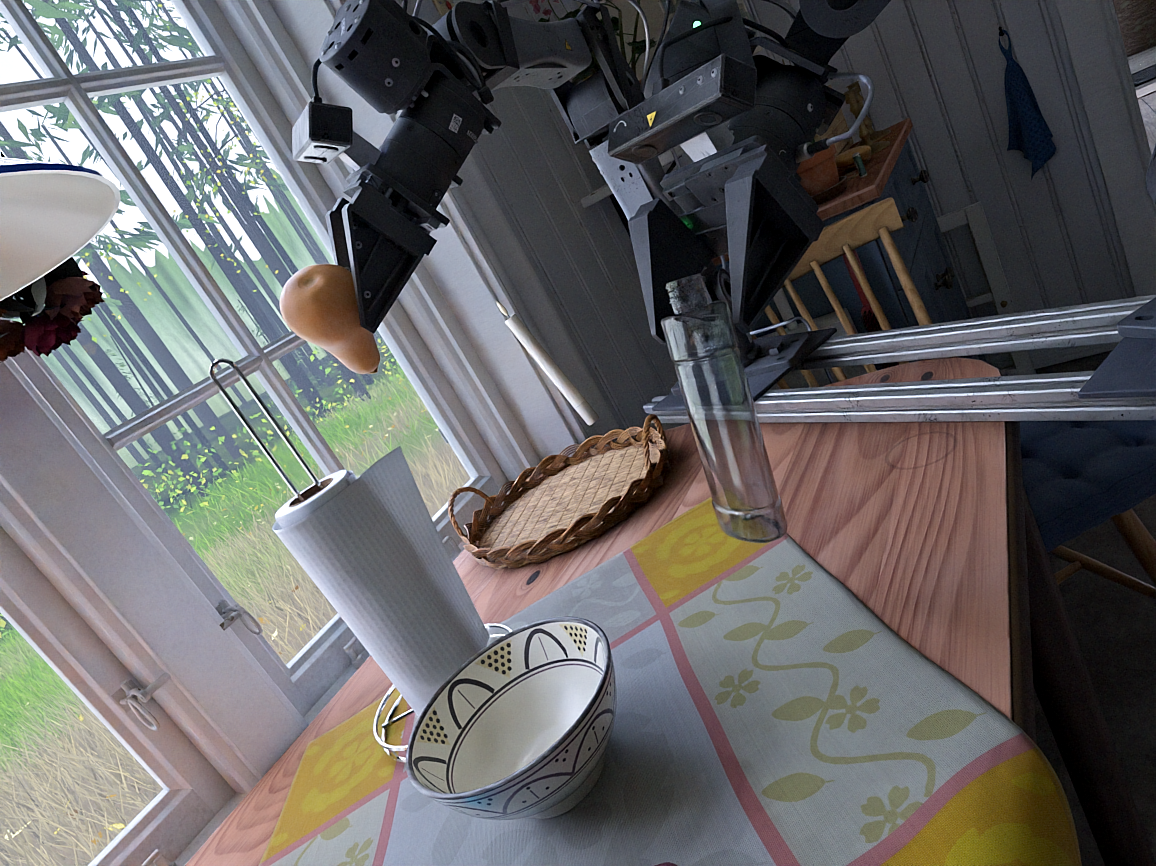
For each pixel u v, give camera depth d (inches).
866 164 63.51
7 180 15.78
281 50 38.64
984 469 23.29
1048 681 27.82
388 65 21.20
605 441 41.14
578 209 51.91
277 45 38.59
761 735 18.28
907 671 17.73
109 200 17.02
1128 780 41.81
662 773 18.80
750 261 18.93
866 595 20.89
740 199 18.12
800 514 26.32
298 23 38.62
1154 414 21.15
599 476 38.92
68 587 26.49
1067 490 35.52
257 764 29.58
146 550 28.19
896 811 14.78
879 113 79.66
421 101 22.76
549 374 41.51
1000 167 77.51
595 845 17.84
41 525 25.83
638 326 54.77
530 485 42.44
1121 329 23.19
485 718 21.90
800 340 36.91
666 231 21.70
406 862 20.62
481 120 23.60
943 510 22.51
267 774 29.01
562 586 30.42
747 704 19.43
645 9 57.20
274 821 25.83
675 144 20.29
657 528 30.87
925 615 19.11
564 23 29.92
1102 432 37.87
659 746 19.69
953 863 13.22
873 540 22.93
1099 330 26.18
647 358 54.97
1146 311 23.15
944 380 27.13
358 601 24.00
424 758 19.85
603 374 49.57
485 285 42.13
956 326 30.91
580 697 21.48
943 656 17.67
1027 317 28.40
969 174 78.93
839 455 28.64
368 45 20.70
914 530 22.36
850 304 60.06
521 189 47.05
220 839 26.55
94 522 27.03
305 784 26.84
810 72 21.23
